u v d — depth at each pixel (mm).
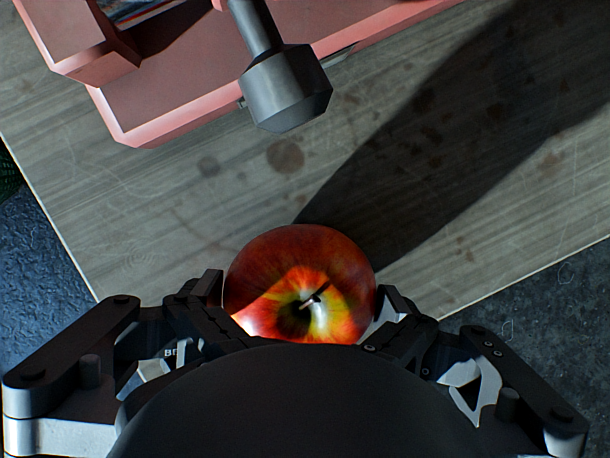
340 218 236
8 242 992
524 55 232
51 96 215
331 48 188
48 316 1022
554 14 231
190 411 63
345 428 55
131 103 180
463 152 237
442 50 228
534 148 240
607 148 243
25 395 98
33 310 1017
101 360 125
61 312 1024
